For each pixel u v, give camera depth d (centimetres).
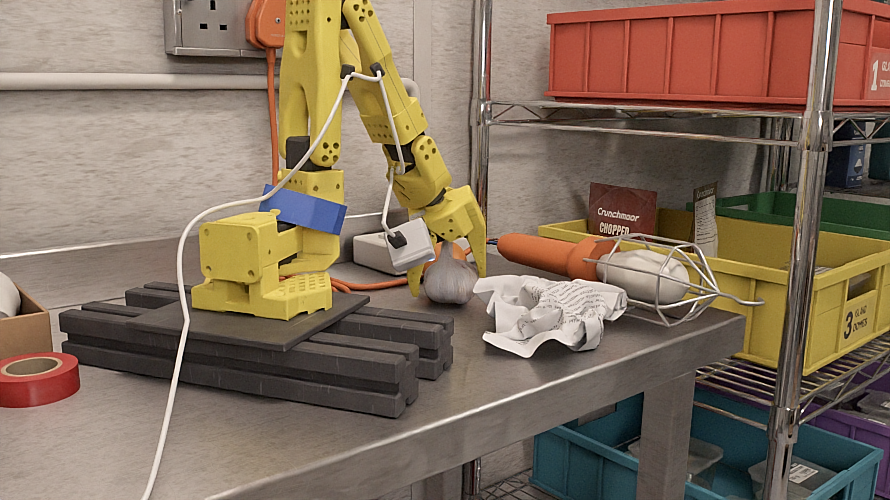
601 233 114.0
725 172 160.2
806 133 73.5
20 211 75.5
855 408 150.4
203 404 53.9
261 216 59.8
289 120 64.5
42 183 76.4
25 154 74.9
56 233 78.1
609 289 74.4
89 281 77.5
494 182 117.2
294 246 62.6
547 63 120.3
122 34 78.9
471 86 111.0
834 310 90.6
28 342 60.6
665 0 137.2
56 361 56.4
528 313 66.3
